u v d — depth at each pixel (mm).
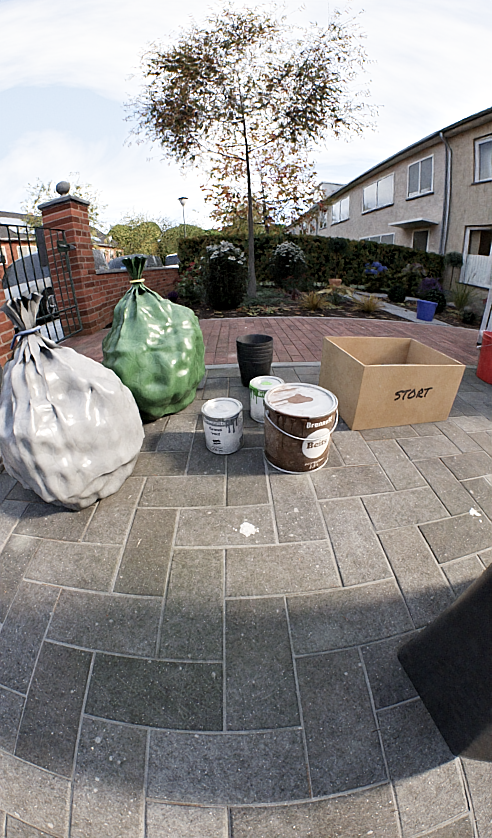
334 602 379
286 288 4415
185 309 891
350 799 124
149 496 597
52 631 312
